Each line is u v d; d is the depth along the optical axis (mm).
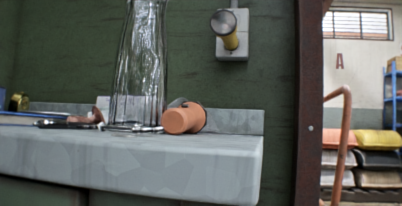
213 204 167
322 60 595
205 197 157
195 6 772
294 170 629
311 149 586
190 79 759
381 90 4268
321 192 3338
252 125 699
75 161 175
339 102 4396
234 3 729
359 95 4338
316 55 598
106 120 626
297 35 652
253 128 698
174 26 780
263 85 719
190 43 767
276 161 698
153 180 163
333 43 4481
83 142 175
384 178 3260
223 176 155
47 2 880
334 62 4457
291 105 701
